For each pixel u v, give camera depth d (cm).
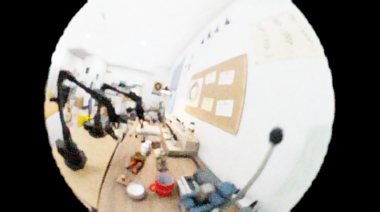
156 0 59.8
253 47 36.9
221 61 66.1
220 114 56.2
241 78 44.7
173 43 191.5
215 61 74.3
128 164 32.3
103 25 74.9
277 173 14.8
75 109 151.2
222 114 54.6
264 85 31.8
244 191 7.0
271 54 26.3
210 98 70.1
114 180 19.2
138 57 294.4
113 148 42.6
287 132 18.0
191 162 56.6
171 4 72.0
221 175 41.4
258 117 32.9
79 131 29.8
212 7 70.0
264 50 30.0
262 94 32.6
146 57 292.5
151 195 21.3
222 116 54.3
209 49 88.4
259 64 34.3
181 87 154.4
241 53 46.6
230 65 54.3
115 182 18.5
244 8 35.8
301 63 11.2
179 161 54.9
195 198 8.8
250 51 39.5
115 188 15.5
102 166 22.8
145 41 184.8
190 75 126.3
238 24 47.0
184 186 27.9
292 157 11.9
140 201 15.9
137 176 29.3
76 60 155.6
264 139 27.3
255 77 36.9
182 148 67.0
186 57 173.0
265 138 27.0
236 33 50.2
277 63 24.1
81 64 223.3
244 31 42.2
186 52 185.2
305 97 11.6
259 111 33.0
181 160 56.8
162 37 168.1
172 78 280.6
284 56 19.4
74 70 168.8
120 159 34.9
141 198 17.0
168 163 49.5
